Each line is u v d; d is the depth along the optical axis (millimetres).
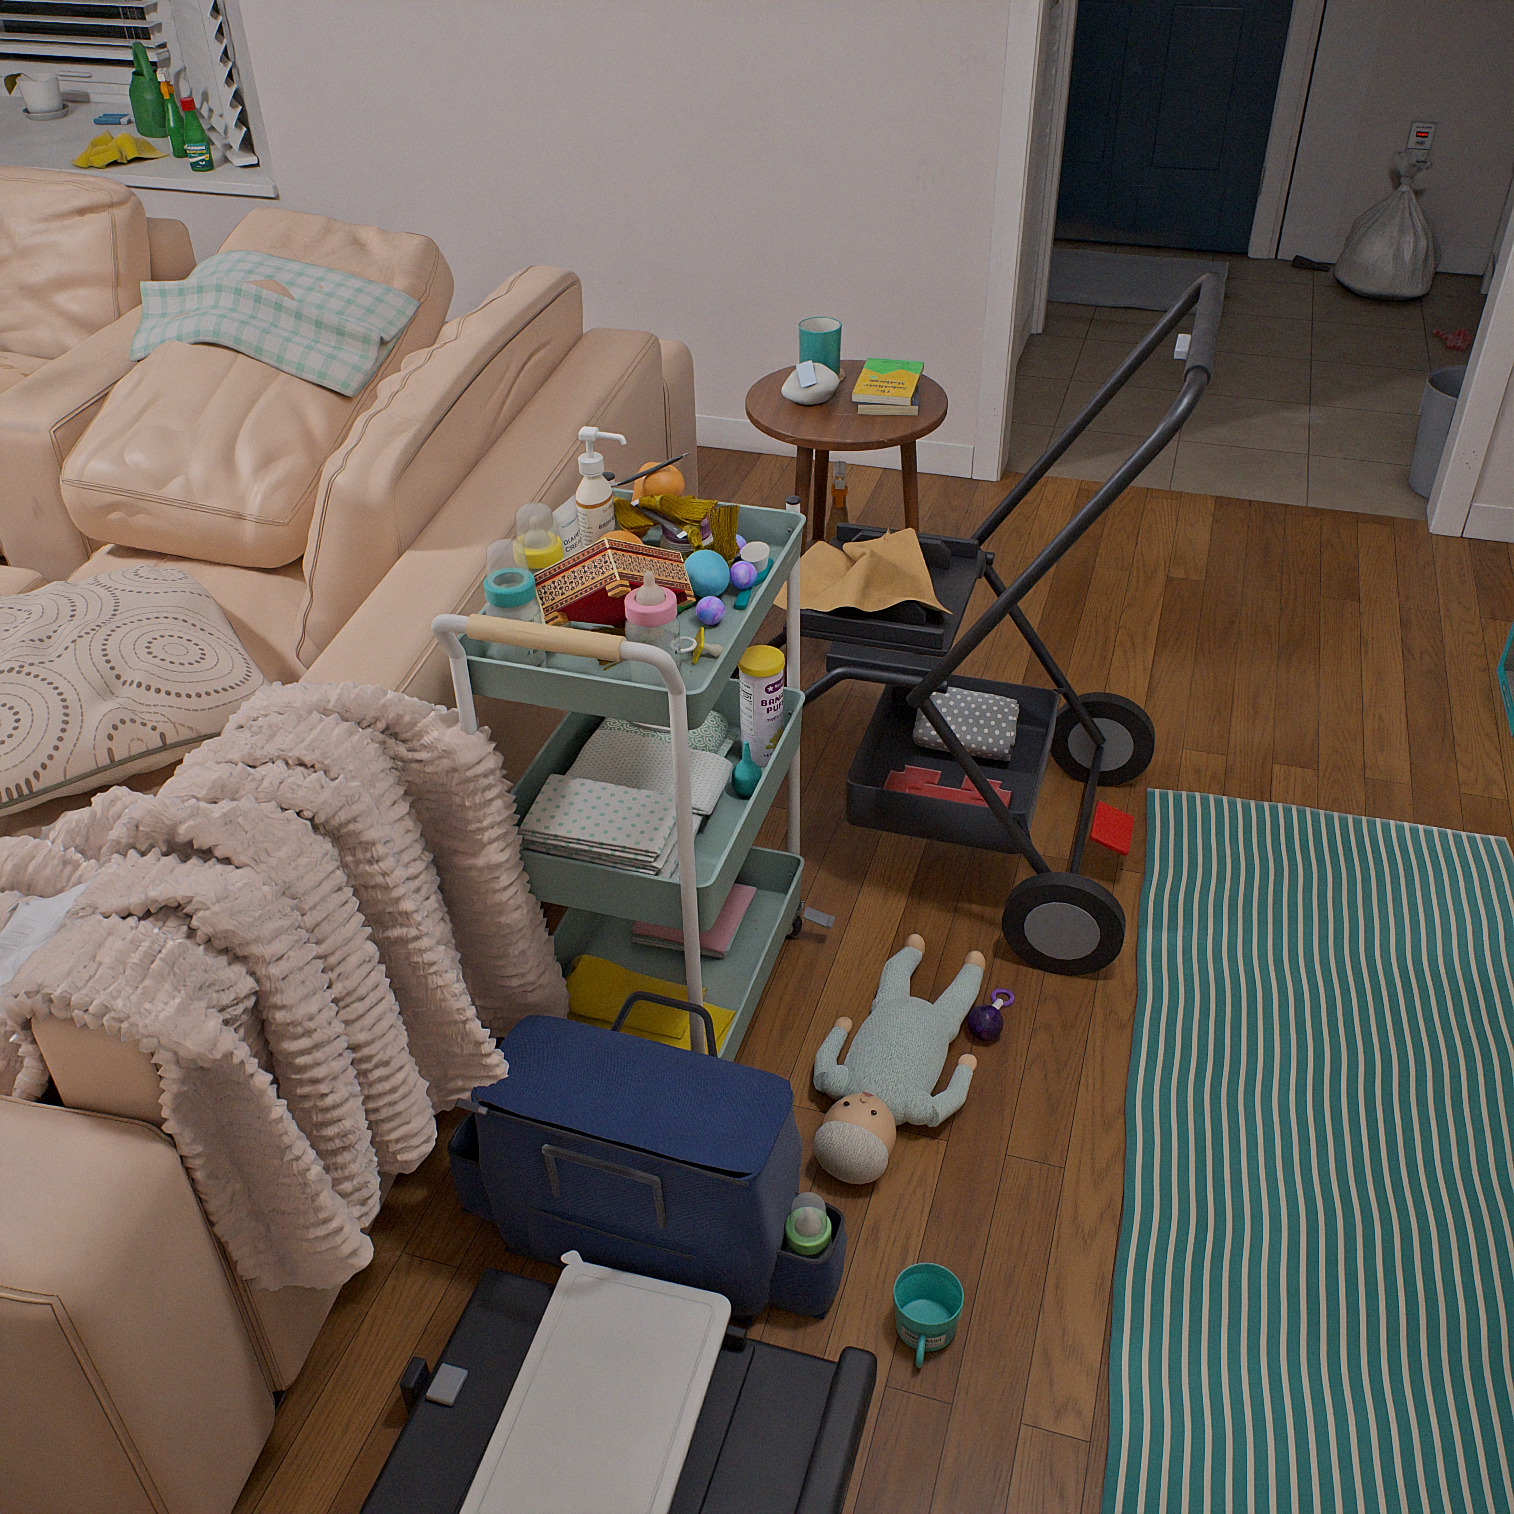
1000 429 3673
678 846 1750
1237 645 3133
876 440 2624
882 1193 2042
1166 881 2526
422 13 3506
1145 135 4964
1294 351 4410
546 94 3531
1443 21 4527
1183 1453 1729
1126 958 2397
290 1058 1527
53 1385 1341
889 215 3456
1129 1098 2154
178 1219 1436
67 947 1415
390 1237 1999
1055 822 2675
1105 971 2374
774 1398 1742
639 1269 1834
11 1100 1452
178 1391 1474
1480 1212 1990
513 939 1899
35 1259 1297
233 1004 1461
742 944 2288
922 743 2559
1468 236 4852
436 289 2906
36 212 3141
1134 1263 1930
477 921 1881
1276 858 2572
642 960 2264
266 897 1500
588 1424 1654
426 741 1731
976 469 3755
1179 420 1804
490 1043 1807
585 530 1919
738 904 2326
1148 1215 1988
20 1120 1416
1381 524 3547
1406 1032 2249
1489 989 2311
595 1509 1579
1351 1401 1781
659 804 1893
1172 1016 2275
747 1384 1756
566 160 3612
